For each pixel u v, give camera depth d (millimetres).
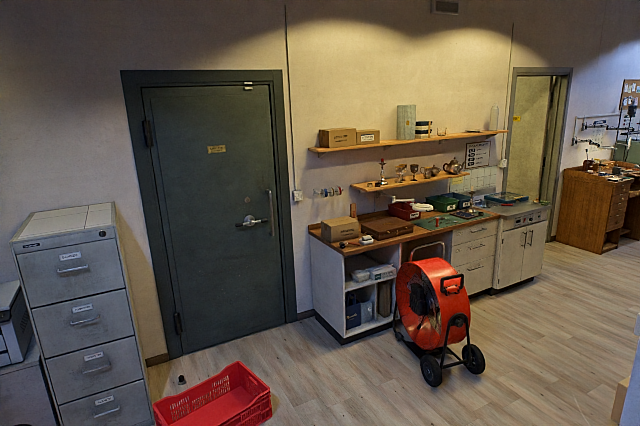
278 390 2712
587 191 4712
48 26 2252
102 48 2399
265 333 3383
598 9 4531
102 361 2217
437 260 2891
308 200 3323
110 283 2141
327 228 3056
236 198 3020
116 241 2328
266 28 2830
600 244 4677
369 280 3137
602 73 4854
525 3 3966
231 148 2912
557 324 3344
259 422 2428
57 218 2250
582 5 4383
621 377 2699
